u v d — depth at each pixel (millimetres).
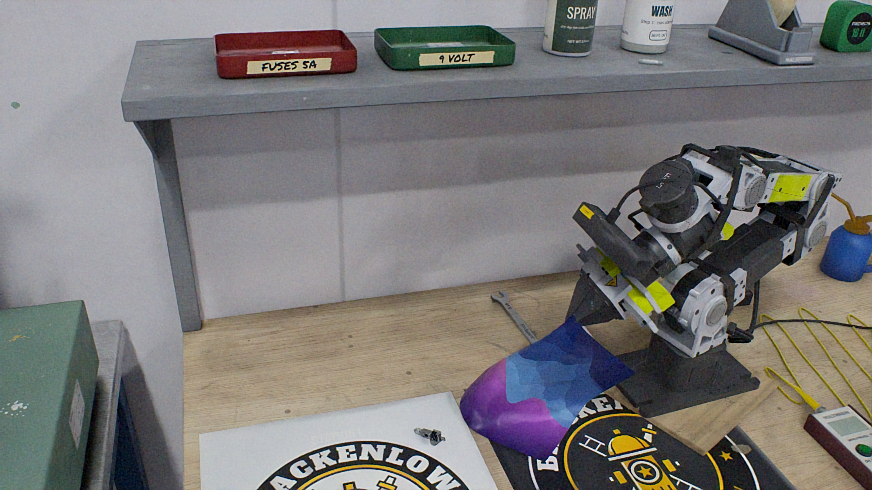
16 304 1074
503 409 980
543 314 1224
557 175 1253
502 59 872
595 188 1291
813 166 1040
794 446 966
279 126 1062
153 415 1250
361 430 964
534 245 1314
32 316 917
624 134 1252
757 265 981
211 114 756
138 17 932
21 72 921
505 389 961
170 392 1236
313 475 892
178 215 1039
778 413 1024
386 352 1116
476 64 866
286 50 894
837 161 1441
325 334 1150
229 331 1146
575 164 1253
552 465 923
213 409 988
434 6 1042
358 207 1168
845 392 1070
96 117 977
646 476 911
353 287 1242
